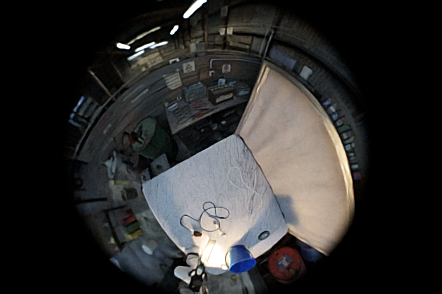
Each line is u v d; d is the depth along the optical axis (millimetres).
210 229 547
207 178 742
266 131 524
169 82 791
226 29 686
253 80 1553
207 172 761
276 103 328
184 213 599
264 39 468
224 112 1600
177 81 856
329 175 120
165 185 685
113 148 718
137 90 538
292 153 364
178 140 1751
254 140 703
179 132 1034
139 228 773
